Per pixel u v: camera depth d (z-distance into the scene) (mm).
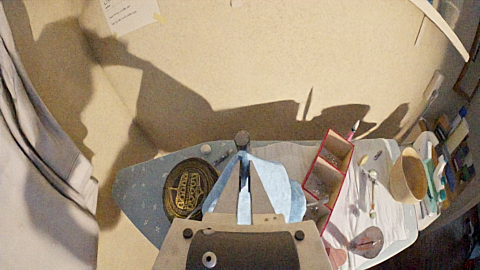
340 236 320
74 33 256
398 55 294
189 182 365
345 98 470
